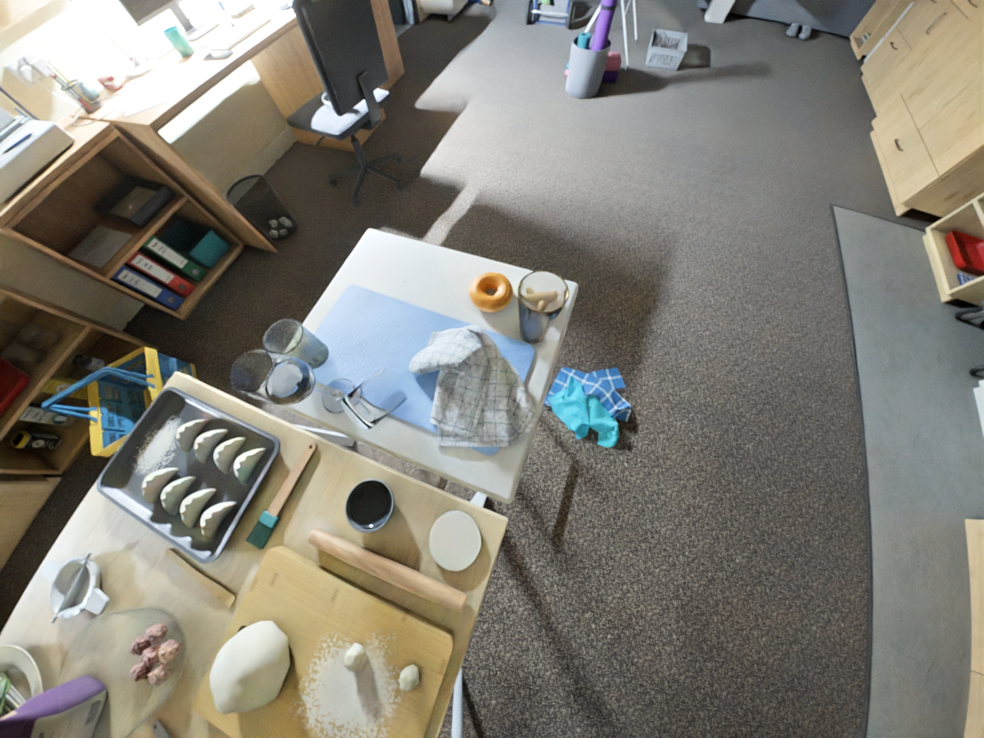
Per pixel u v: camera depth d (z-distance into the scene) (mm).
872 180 1713
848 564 967
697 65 2306
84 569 424
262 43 1212
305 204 1824
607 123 2013
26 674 365
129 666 384
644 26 2626
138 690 373
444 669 362
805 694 836
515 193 1767
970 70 1241
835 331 1321
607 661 911
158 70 1158
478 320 607
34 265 1153
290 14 1298
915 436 1118
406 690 345
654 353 1322
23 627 402
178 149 1505
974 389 1171
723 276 1468
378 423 533
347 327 612
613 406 1218
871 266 1457
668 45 2369
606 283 1482
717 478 1108
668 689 872
